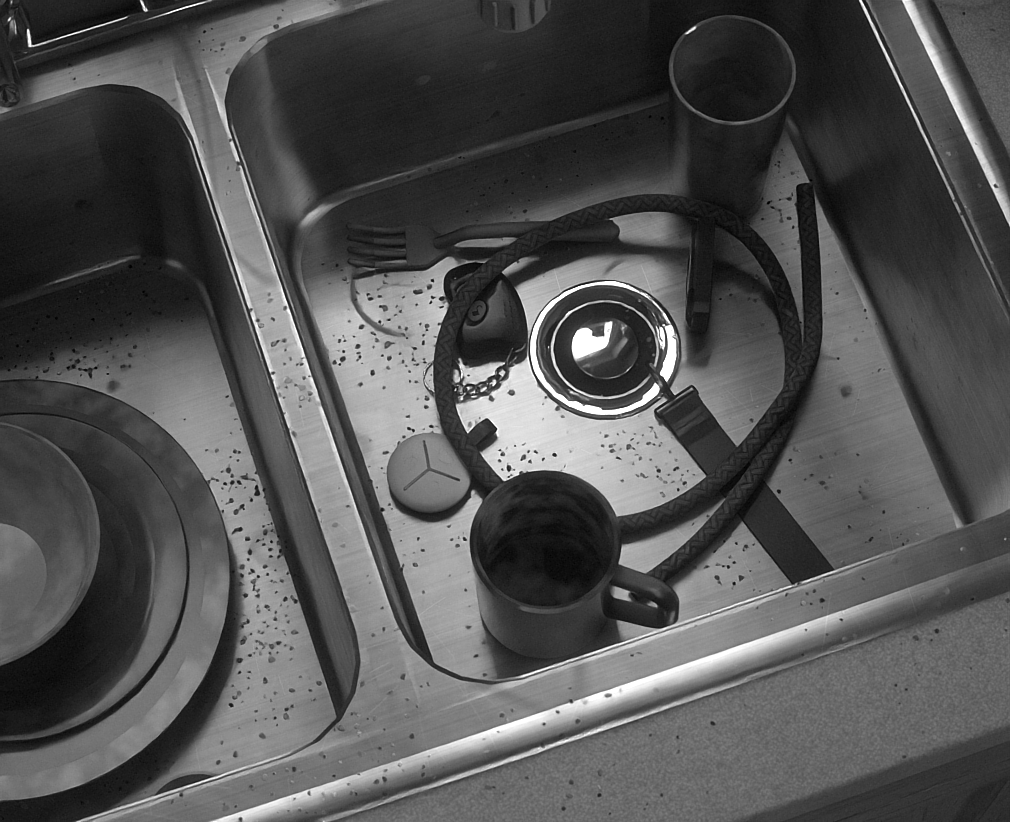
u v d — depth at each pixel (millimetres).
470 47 1433
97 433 1440
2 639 1389
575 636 1369
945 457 1442
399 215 1516
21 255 1464
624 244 1507
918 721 1203
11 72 1262
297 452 1261
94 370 1479
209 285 1480
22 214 1427
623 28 1468
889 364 1473
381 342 1483
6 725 1372
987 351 1329
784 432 1446
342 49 1392
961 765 1375
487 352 1471
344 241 1510
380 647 1220
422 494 1433
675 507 1428
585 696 1208
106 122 1374
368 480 1448
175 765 1384
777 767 1196
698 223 1458
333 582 1236
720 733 1203
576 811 1189
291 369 1278
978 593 1225
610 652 1217
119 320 1491
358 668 1217
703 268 1446
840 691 1210
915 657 1216
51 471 1395
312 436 1264
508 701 1208
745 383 1470
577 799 1191
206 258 1446
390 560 1427
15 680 1390
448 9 1392
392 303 1493
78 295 1498
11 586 1409
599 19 1452
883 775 1203
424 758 1196
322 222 1515
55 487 1404
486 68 1457
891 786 1359
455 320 1464
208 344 1484
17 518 1421
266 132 1417
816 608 1224
